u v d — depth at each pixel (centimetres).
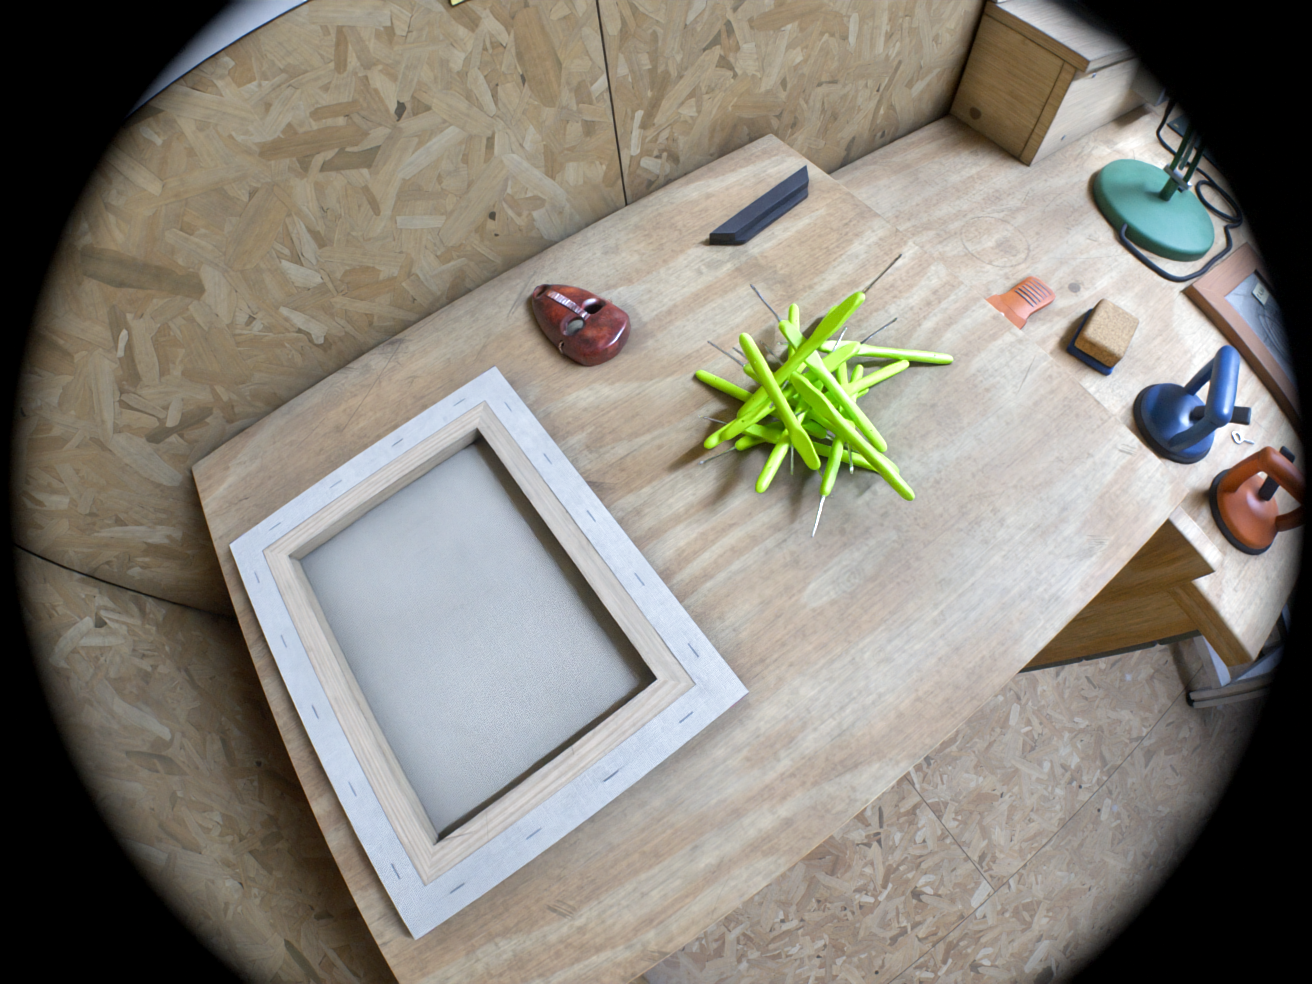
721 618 36.2
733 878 30.3
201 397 40.5
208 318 36.3
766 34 44.9
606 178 48.2
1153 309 54.8
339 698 34.1
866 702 33.6
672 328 45.5
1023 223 60.4
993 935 102.8
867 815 115.1
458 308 48.0
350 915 49.9
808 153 60.9
